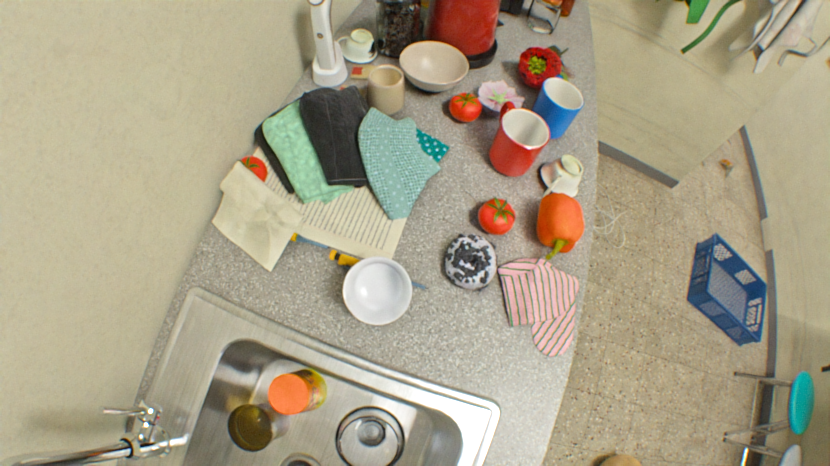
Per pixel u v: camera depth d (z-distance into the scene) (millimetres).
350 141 512
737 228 1561
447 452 463
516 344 470
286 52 579
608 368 1301
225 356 473
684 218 1570
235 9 398
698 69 958
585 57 699
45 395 259
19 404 217
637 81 1196
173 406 426
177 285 510
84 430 328
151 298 451
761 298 1250
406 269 508
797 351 1007
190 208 489
